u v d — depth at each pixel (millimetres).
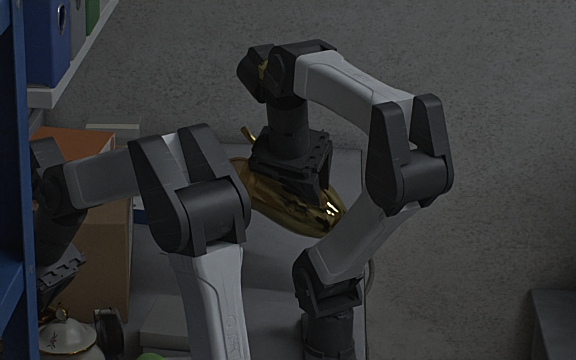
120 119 2312
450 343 2721
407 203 1627
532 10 2443
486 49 2476
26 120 1162
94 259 1857
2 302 1119
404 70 2501
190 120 2563
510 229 2616
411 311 2698
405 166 1567
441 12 2454
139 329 1886
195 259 1339
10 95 1159
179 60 2517
